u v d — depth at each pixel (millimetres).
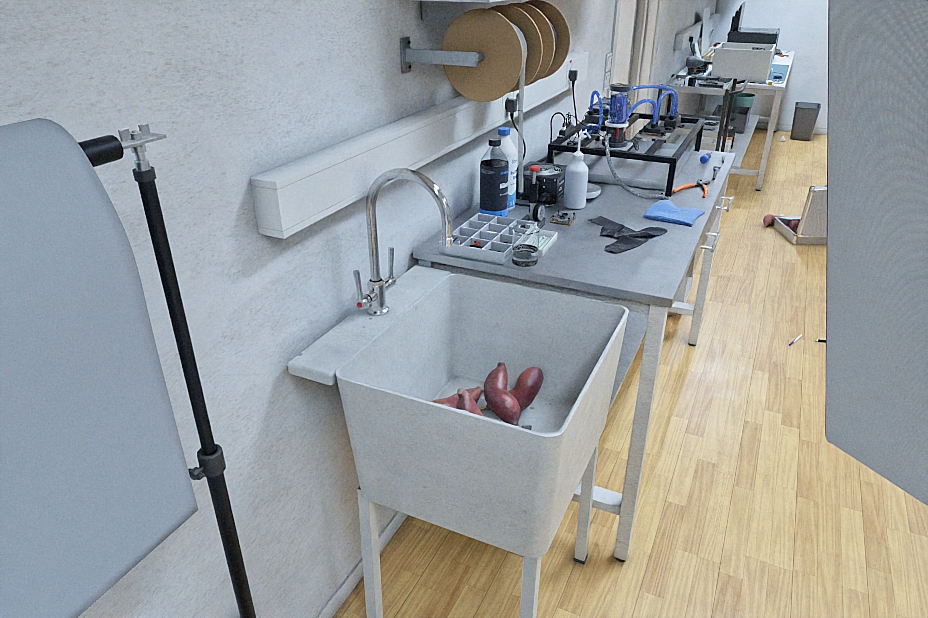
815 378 2875
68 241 629
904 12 350
